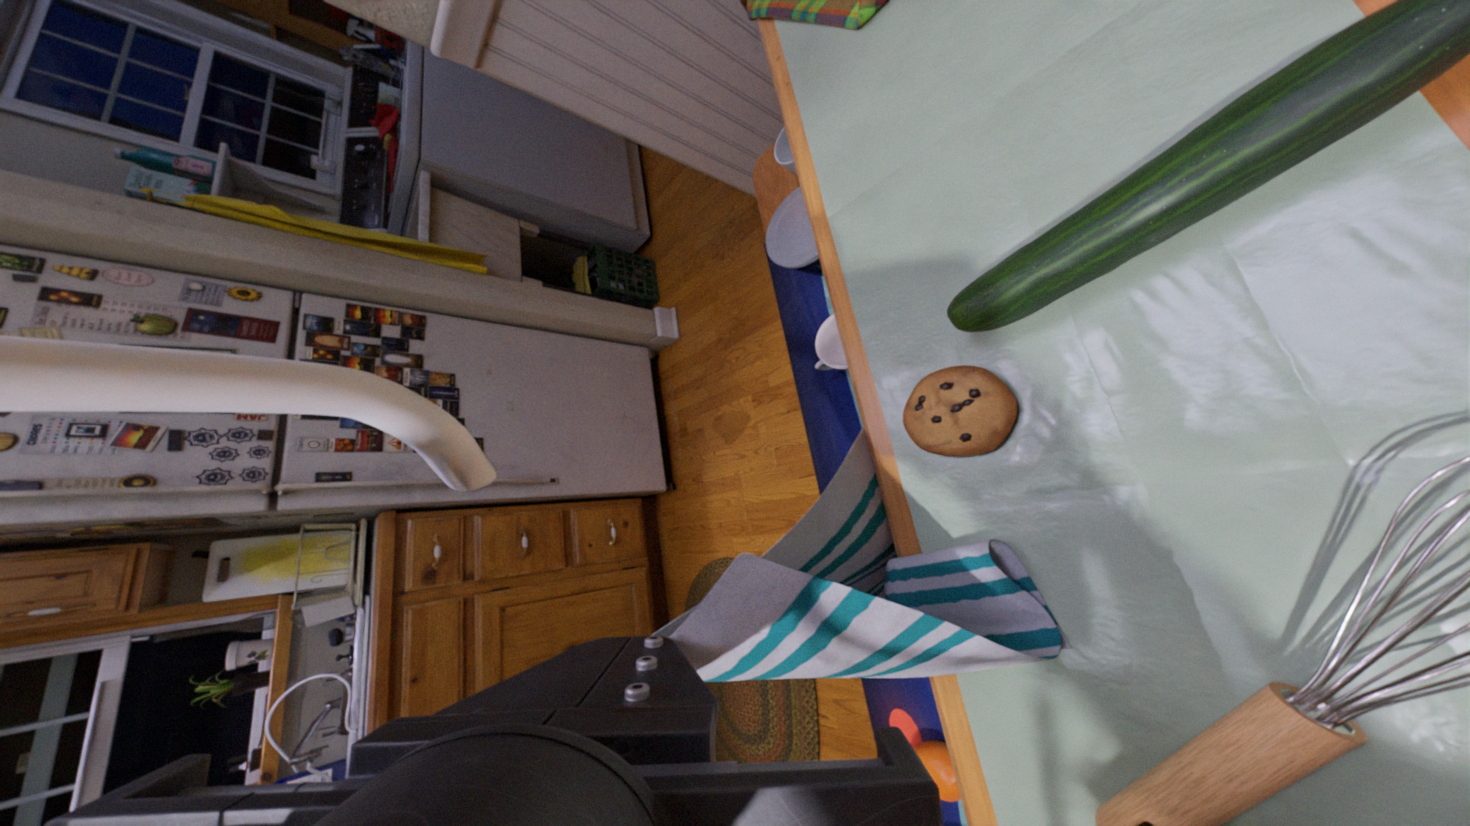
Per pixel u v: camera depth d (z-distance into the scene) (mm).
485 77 1872
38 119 1645
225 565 1565
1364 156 172
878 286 326
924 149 304
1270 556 182
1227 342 195
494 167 1758
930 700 594
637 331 1870
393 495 1299
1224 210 198
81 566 1198
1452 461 154
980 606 256
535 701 123
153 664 1489
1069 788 226
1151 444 210
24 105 1634
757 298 1604
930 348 294
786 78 412
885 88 330
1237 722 170
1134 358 217
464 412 1481
